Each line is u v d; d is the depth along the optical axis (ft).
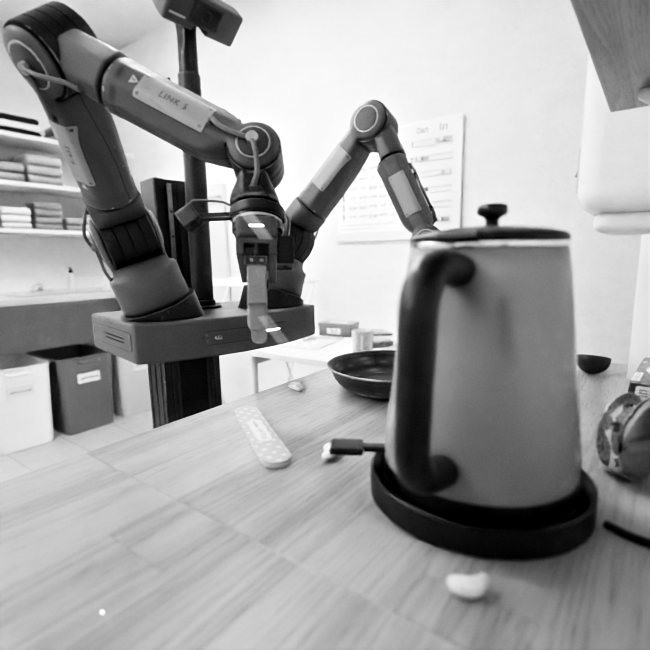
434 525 1.016
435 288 0.820
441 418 1.028
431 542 1.027
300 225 3.624
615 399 1.329
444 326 1.016
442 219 6.373
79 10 8.838
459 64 6.000
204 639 0.788
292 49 7.576
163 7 2.935
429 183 6.430
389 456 1.193
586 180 3.707
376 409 1.957
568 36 5.228
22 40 1.780
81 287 10.650
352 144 3.309
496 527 1.014
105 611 0.854
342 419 1.843
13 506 1.225
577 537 1.003
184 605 0.866
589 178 3.680
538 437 0.983
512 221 5.892
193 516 1.164
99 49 1.826
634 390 1.694
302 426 1.773
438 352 1.028
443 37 6.072
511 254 0.955
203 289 3.517
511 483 0.984
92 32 1.916
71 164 2.288
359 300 7.513
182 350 2.878
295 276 3.592
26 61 1.837
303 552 1.016
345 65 7.022
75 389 9.250
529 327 0.964
